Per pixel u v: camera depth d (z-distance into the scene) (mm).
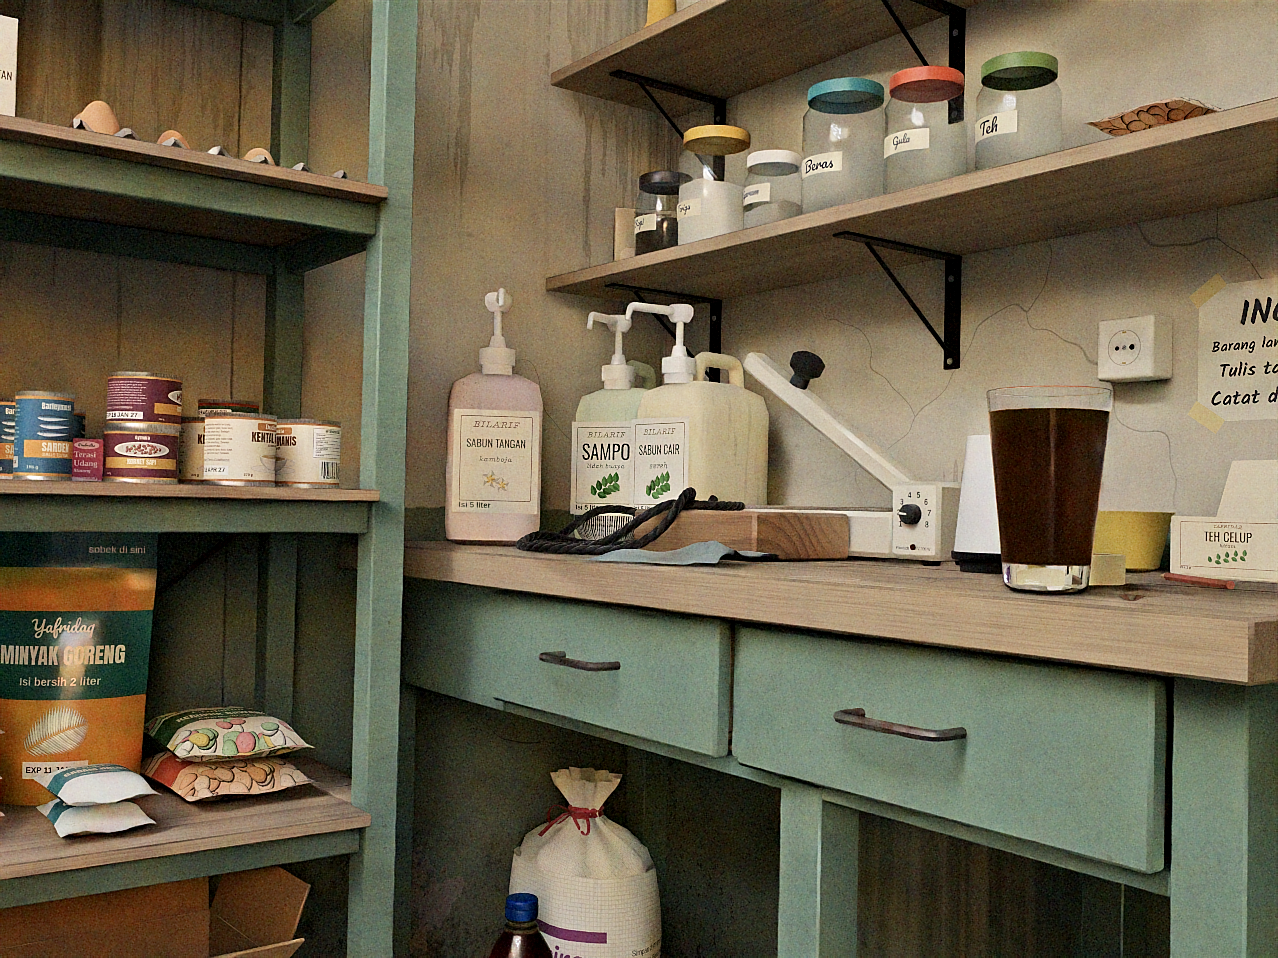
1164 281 1417
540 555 1402
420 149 1878
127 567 1450
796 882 1080
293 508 1358
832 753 1024
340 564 1762
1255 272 1334
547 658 1306
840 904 1074
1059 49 1538
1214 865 784
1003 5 1607
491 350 1709
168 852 1247
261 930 1502
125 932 1554
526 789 1985
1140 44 1450
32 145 1203
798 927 1076
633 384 1938
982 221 1454
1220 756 783
